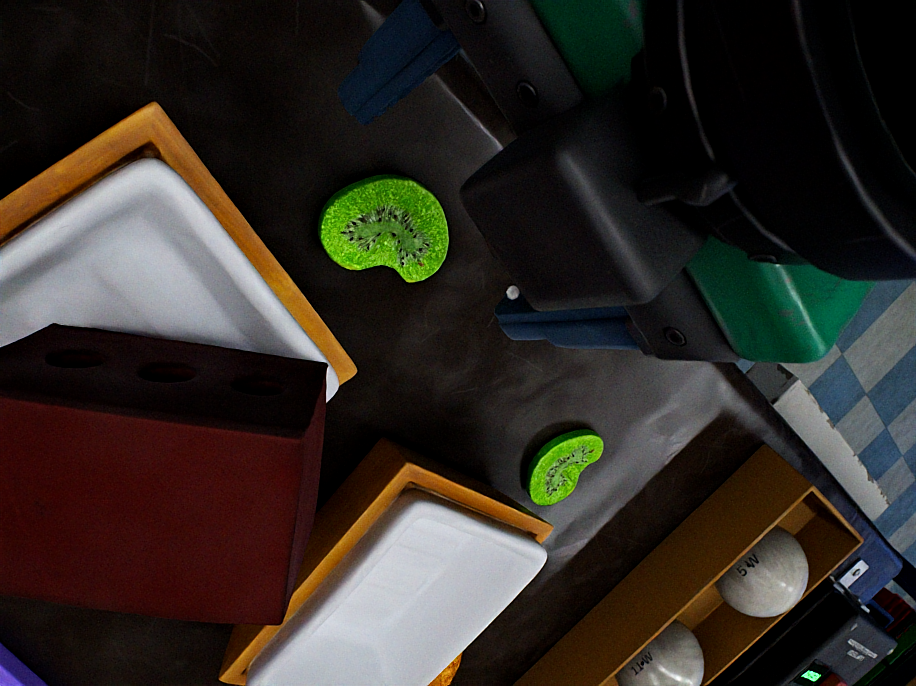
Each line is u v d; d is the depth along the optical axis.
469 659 0.413
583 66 0.093
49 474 0.142
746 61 0.066
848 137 0.064
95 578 0.150
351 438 0.280
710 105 0.076
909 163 0.100
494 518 0.289
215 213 0.174
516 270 0.109
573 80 0.097
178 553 0.150
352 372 0.217
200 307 0.201
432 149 0.226
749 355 0.110
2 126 0.174
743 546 0.394
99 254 0.181
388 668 0.320
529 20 0.096
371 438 0.285
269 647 0.269
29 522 0.145
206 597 0.153
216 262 0.170
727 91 0.069
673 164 0.083
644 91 0.085
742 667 0.515
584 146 0.085
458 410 0.296
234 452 0.145
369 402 0.274
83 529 0.146
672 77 0.078
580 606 0.432
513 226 0.100
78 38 0.171
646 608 0.415
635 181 0.089
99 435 0.141
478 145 0.232
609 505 0.383
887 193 0.072
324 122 0.208
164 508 0.146
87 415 0.140
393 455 0.262
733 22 0.066
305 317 0.199
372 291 0.246
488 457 0.321
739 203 0.081
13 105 0.173
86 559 0.148
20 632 0.266
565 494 0.352
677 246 0.093
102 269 0.182
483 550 0.307
